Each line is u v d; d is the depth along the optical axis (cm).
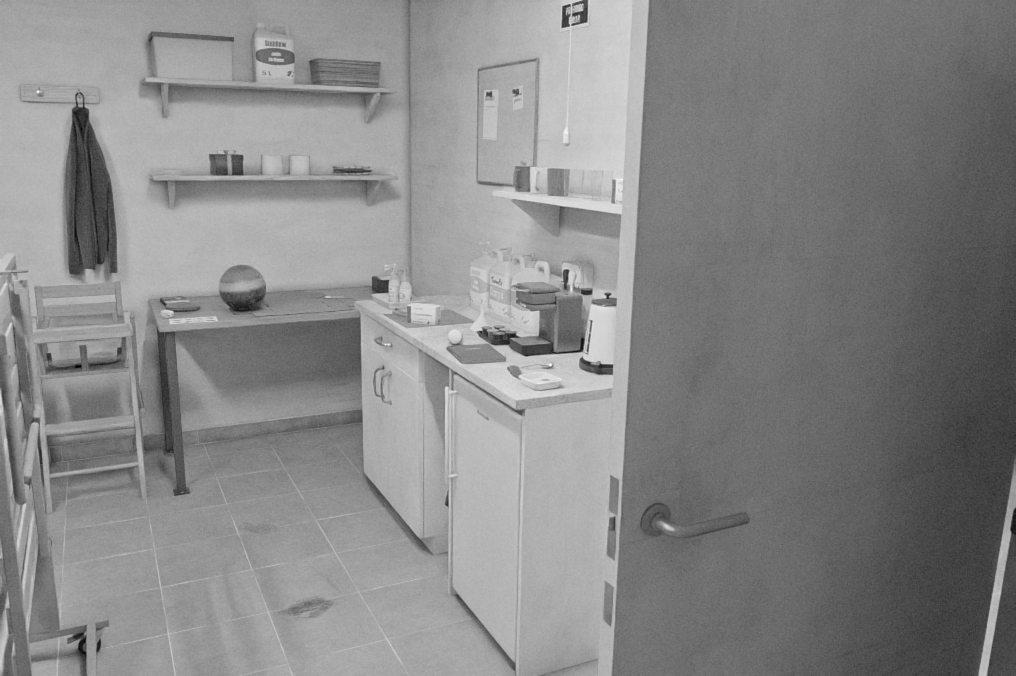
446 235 424.5
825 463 139.4
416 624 282.4
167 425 430.1
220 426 448.8
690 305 118.9
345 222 455.4
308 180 441.9
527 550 244.1
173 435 376.1
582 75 296.9
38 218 391.3
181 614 285.9
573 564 252.8
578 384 247.5
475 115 380.8
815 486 139.6
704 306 120.1
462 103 392.7
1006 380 157.7
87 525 350.1
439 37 410.9
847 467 142.2
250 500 377.2
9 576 172.2
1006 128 142.0
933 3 127.9
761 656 142.5
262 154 428.9
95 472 405.6
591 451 246.5
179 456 379.2
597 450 247.4
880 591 154.0
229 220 428.8
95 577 308.9
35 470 240.6
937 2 128.2
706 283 119.4
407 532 349.0
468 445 273.0
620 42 274.5
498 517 256.2
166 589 301.6
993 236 146.9
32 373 231.6
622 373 117.9
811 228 126.4
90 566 316.8
